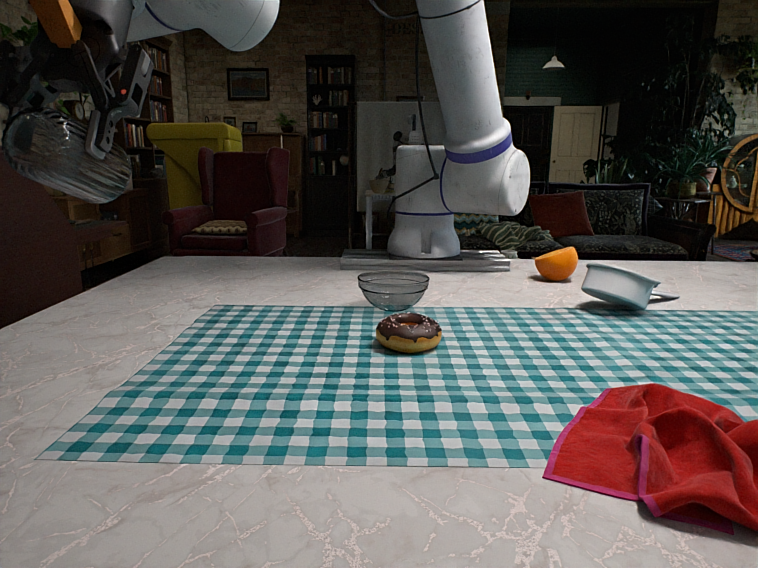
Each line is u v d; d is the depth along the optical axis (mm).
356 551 404
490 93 1167
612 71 10099
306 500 465
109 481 489
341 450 543
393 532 425
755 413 625
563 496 473
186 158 4726
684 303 1123
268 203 4404
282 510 451
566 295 1183
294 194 6929
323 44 7021
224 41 677
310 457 530
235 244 3868
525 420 609
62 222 1805
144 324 952
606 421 596
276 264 1503
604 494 475
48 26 470
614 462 521
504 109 11079
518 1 6826
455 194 1333
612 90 10084
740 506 420
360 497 469
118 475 498
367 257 1448
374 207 5641
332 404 640
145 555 398
